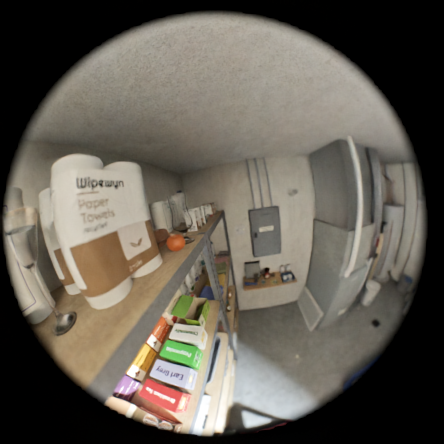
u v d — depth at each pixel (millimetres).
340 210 763
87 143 276
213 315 521
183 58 113
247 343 1131
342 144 529
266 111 403
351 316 716
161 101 269
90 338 60
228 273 1111
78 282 106
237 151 978
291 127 533
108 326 94
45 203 95
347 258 695
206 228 645
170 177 1168
